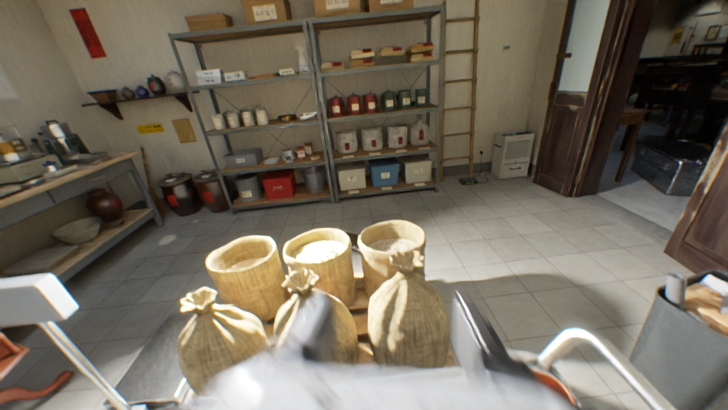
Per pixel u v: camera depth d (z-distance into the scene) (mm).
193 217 3105
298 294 1007
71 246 2121
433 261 2002
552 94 2597
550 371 477
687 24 6993
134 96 2739
